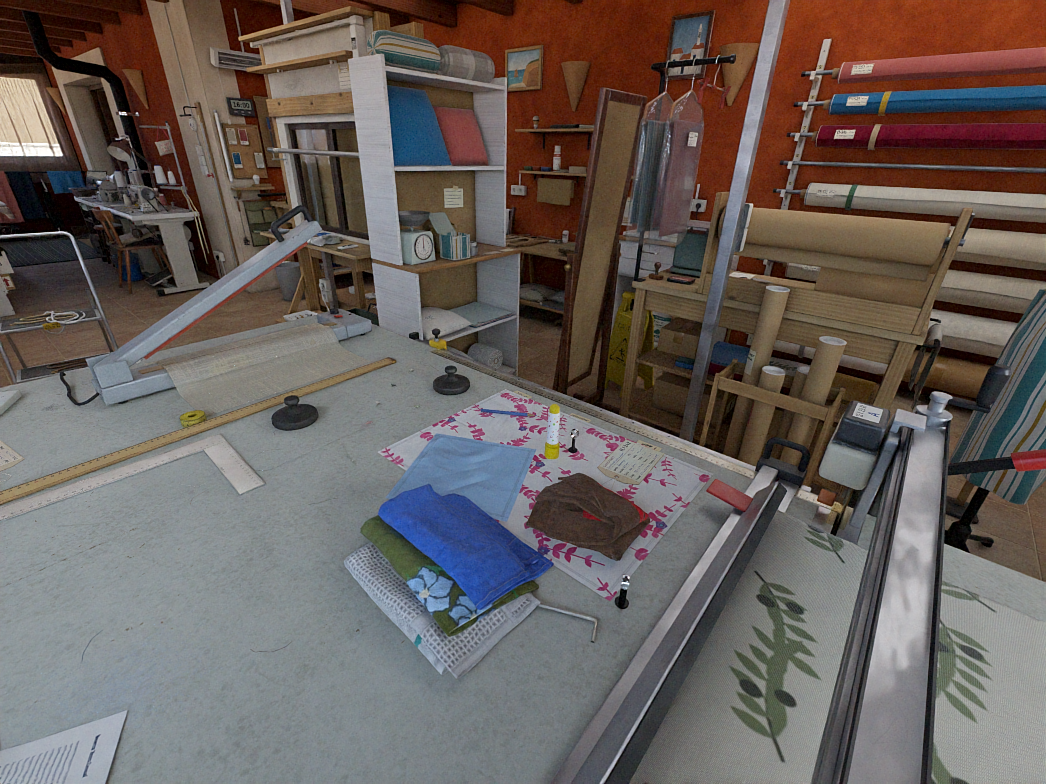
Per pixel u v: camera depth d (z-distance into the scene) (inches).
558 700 19.14
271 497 29.80
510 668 20.28
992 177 103.88
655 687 17.60
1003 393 58.48
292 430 36.90
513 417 39.43
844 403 77.78
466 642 20.61
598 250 90.17
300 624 21.92
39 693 18.91
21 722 17.96
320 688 19.34
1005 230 105.27
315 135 126.46
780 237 69.42
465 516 27.11
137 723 18.02
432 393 43.08
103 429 36.39
